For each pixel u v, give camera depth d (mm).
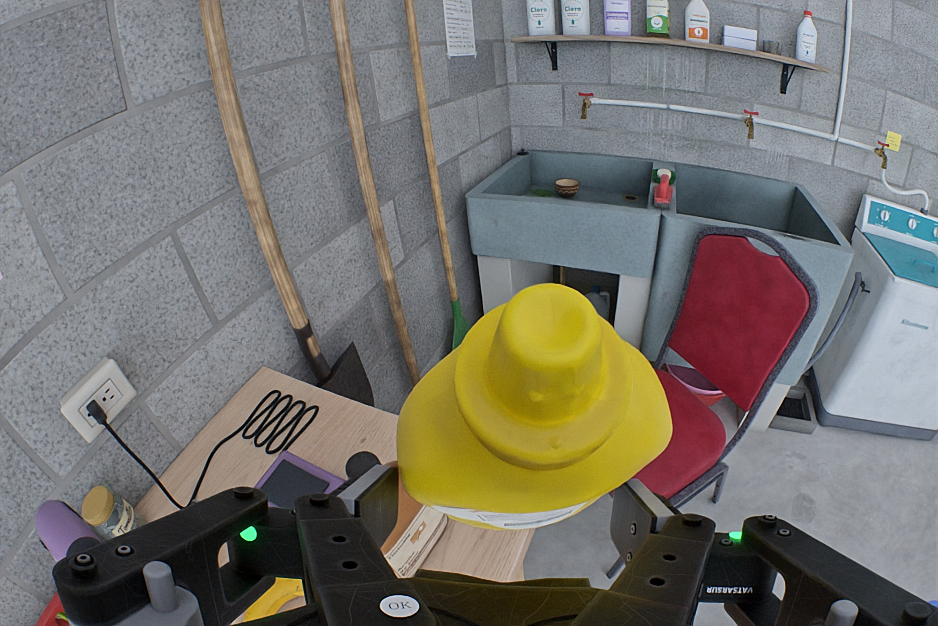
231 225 614
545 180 1791
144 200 443
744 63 1185
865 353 1142
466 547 440
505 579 405
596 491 94
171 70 414
